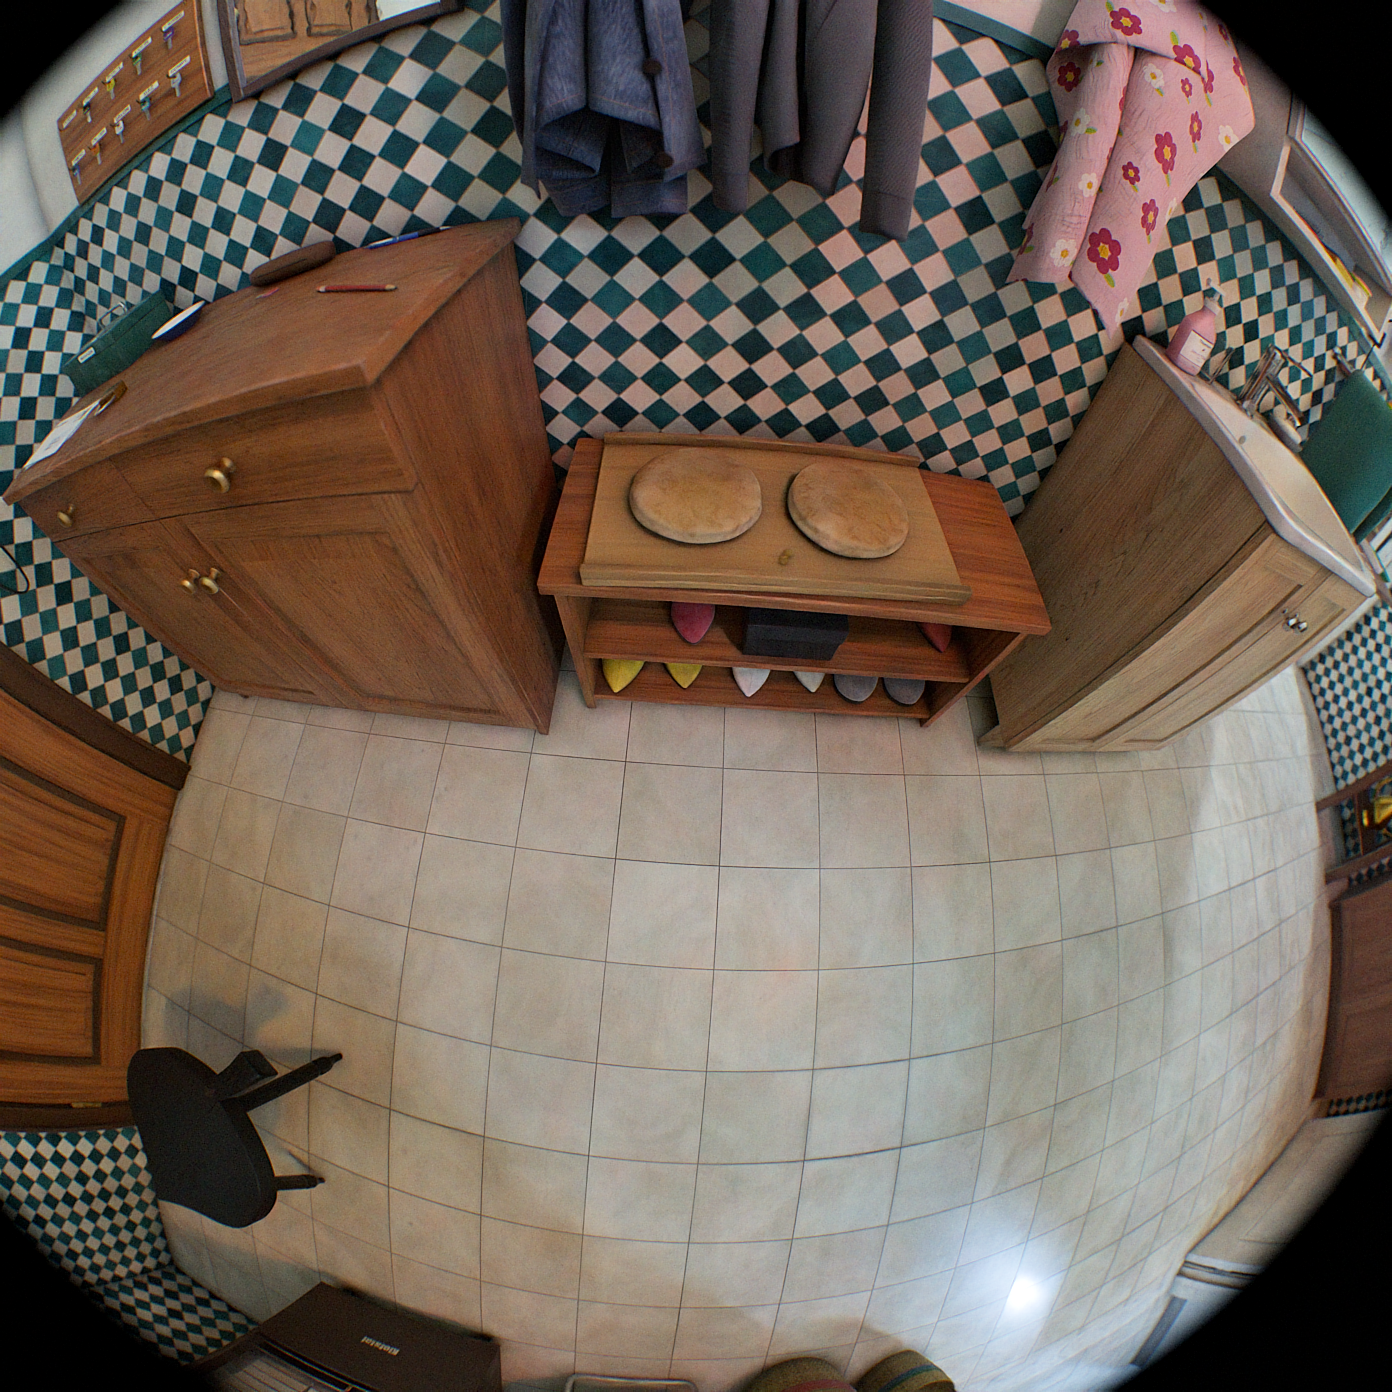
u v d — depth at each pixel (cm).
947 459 81.6
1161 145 15.1
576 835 96.1
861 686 99.7
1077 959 78.1
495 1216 56.6
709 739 105.9
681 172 37.0
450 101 34.4
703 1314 44.1
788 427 81.4
